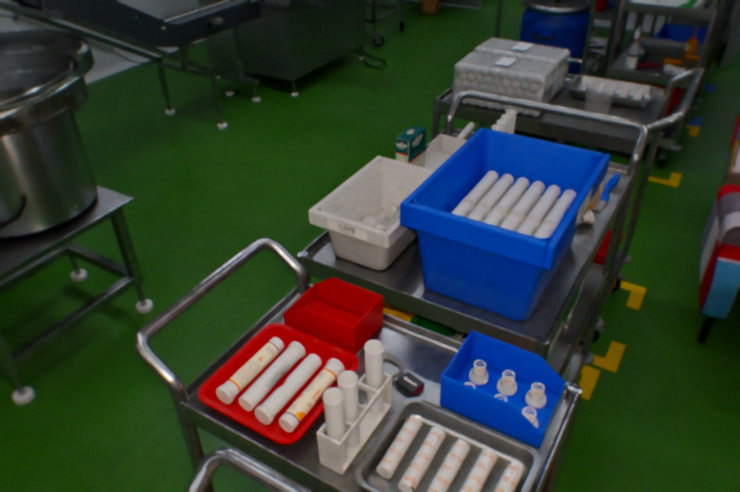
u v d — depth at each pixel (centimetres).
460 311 123.7
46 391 221.8
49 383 225.0
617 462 192.5
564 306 121.2
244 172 356.7
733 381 218.6
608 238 247.3
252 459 82.1
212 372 110.9
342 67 503.2
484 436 96.3
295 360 110.6
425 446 94.1
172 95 459.9
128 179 352.7
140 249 294.5
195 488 82.5
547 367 102.9
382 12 642.2
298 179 348.3
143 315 254.9
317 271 136.9
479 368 105.7
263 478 79.8
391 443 97.4
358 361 108.8
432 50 534.6
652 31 441.8
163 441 202.8
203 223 312.3
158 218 317.2
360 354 114.4
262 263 283.0
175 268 281.3
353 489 91.4
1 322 253.3
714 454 194.1
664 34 435.7
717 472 188.8
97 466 195.4
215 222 312.9
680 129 331.0
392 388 107.4
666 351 231.4
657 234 295.3
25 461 197.6
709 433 200.6
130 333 246.1
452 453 93.0
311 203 326.2
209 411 104.1
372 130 400.6
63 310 258.7
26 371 230.2
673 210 312.7
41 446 202.2
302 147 382.2
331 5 456.3
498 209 130.6
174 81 484.7
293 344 112.0
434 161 177.0
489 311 123.2
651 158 226.9
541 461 94.6
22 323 252.5
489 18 614.4
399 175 150.0
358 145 382.8
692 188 330.4
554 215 126.3
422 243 121.7
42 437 205.2
